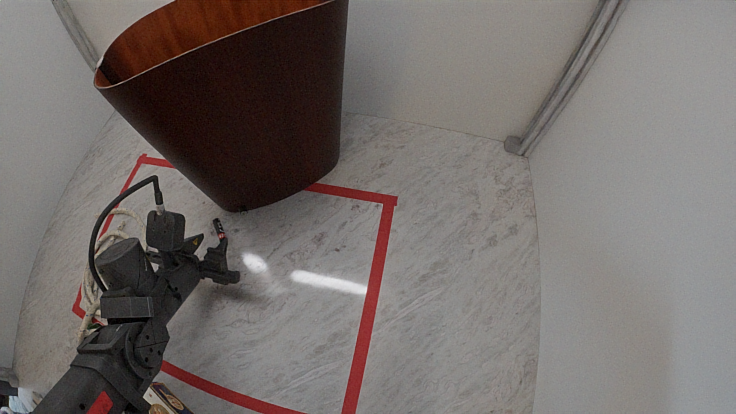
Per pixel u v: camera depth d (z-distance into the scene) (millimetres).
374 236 462
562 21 302
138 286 227
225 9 312
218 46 192
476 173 527
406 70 470
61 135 450
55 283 374
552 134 453
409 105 545
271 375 352
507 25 343
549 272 401
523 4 304
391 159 537
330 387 348
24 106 303
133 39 250
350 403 338
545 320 376
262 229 463
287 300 408
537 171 502
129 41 246
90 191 492
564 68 367
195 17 296
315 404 335
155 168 523
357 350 375
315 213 479
